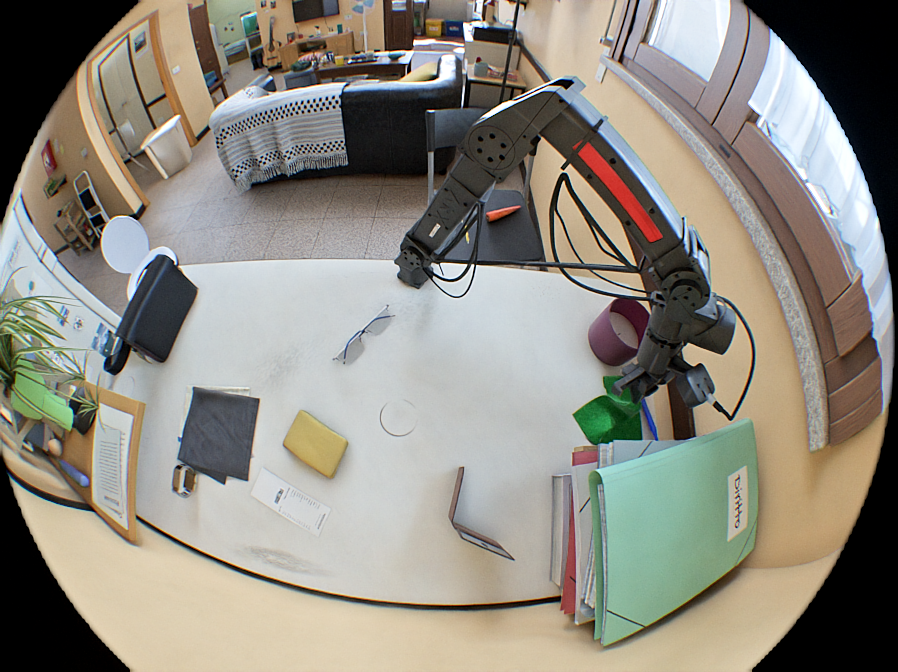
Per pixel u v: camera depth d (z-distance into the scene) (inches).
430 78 53.93
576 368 21.23
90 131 26.75
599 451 13.71
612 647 7.50
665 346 12.98
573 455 14.74
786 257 9.88
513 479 17.98
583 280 24.54
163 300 18.19
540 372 21.00
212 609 8.09
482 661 8.46
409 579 15.07
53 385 11.37
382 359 20.90
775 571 5.28
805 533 4.42
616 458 12.15
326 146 59.68
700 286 9.59
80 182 40.55
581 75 34.58
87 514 8.02
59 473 8.87
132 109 63.01
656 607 7.97
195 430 17.44
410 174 72.97
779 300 10.94
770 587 4.23
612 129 8.32
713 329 10.54
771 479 9.69
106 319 29.07
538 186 62.70
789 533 6.04
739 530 9.01
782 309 10.70
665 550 9.13
